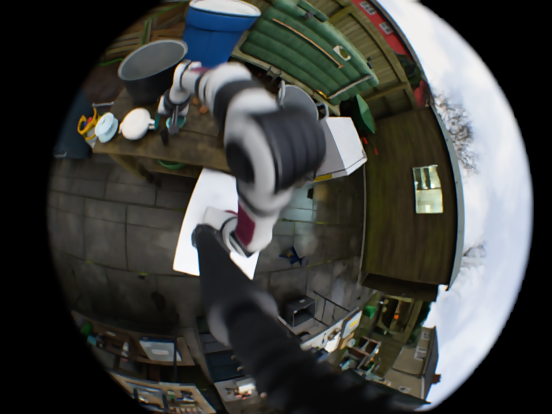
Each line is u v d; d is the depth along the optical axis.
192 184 1.100
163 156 0.391
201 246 0.208
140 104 0.274
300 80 1.561
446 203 1.549
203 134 0.491
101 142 0.184
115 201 0.631
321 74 1.400
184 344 0.661
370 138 2.943
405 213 2.246
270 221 0.183
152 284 0.803
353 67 1.168
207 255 0.153
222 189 0.598
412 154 2.117
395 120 2.354
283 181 0.090
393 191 2.487
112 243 0.586
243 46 0.948
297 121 0.086
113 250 0.585
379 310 4.436
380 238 2.634
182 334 0.867
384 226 2.595
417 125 1.930
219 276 0.097
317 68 1.315
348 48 0.884
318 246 2.024
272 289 1.556
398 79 1.610
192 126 0.451
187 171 0.869
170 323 0.823
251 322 0.061
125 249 0.678
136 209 0.775
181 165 0.803
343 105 2.589
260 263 1.484
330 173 1.108
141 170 0.626
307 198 1.913
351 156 1.050
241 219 0.207
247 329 0.055
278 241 1.628
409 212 2.177
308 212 1.916
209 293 0.081
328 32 0.713
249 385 0.432
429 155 1.806
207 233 0.317
